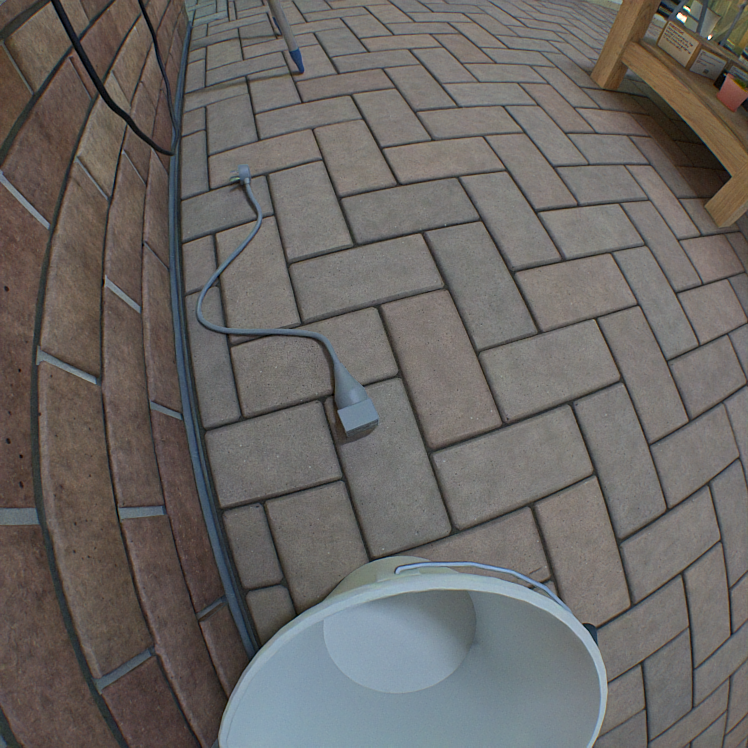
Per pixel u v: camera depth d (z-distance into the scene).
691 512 0.444
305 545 0.439
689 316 0.550
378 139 0.655
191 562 0.333
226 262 0.553
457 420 0.490
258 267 0.560
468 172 0.630
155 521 0.298
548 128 0.690
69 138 0.253
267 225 0.586
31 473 0.169
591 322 0.538
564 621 0.191
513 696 0.269
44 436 0.192
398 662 0.387
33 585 0.134
